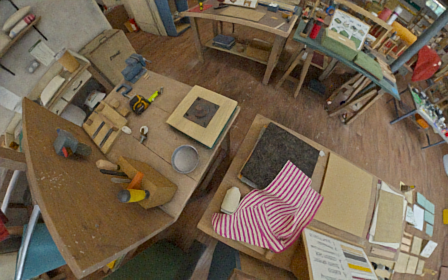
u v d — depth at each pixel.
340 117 1.514
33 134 0.186
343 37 0.858
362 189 0.497
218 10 1.178
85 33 1.087
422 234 0.717
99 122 0.558
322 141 1.410
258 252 0.435
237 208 0.468
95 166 0.357
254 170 0.500
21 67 0.547
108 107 0.595
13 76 0.493
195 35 1.512
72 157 0.283
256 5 1.159
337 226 0.442
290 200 0.446
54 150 0.229
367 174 0.526
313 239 0.399
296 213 0.488
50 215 0.103
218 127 0.502
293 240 0.429
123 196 0.213
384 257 0.335
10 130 0.582
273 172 0.495
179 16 2.139
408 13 1.940
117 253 0.147
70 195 0.172
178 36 2.372
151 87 0.658
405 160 1.228
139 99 0.533
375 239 0.383
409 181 1.092
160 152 0.512
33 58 0.640
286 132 0.561
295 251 0.426
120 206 0.277
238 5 1.215
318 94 1.696
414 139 1.361
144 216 0.312
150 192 0.307
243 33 2.346
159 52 2.155
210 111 0.527
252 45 1.721
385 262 0.317
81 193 0.204
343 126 1.486
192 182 0.466
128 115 0.586
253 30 2.409
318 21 0.822
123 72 0.628
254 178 0.488
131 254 0.794
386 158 1.272
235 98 1.658
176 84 0.658
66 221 0.121
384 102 1.683
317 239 0.402
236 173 0.573
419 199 0.926
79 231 0.127
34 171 0.128
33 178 0.120
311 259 0.312
